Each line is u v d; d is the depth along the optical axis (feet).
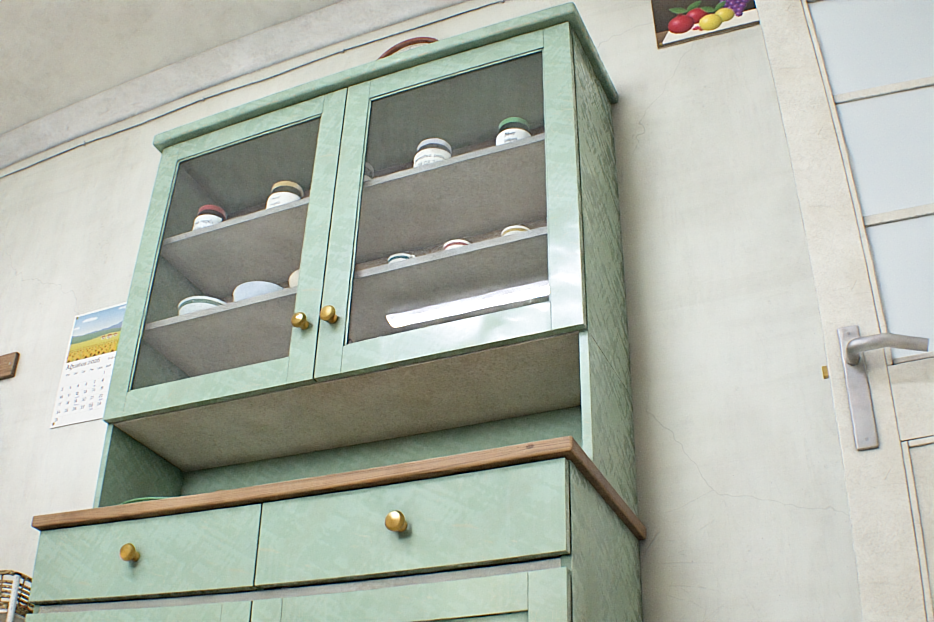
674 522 6.418
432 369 6.684
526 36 7.663
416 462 5.652
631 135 8.102
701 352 6.933
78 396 9.146
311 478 5.874
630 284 7.425
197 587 5.868
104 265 9.944
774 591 5.942
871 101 6.633
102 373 9.160
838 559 5.877
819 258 6.140
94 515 6.400
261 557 5.799
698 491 6.456
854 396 5.604
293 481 5.913
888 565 5.092
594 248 6.809
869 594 5.055
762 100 7.769
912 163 6.286
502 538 5.280
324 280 7.248
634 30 8.667
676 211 7.578
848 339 5.786
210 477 8.018
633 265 7.495
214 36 10.464
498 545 5.269
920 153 6.299
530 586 5.087
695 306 7.125
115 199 10.413
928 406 5.432
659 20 8.594
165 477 7.915
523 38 7.665
